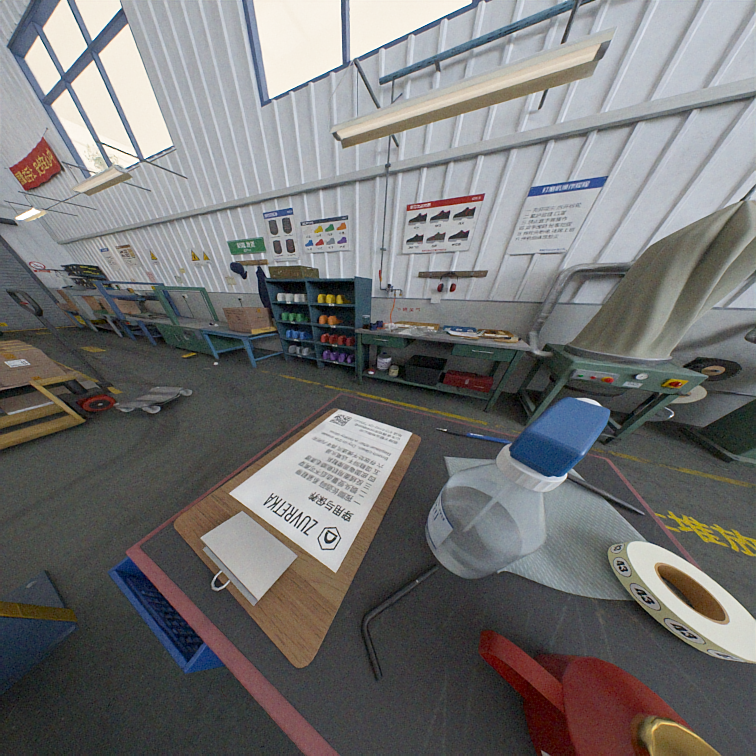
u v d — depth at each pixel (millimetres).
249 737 464
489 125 1284
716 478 1173
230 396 1953
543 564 208
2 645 450
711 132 1025
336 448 357
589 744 101
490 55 1161
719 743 127
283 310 2574
